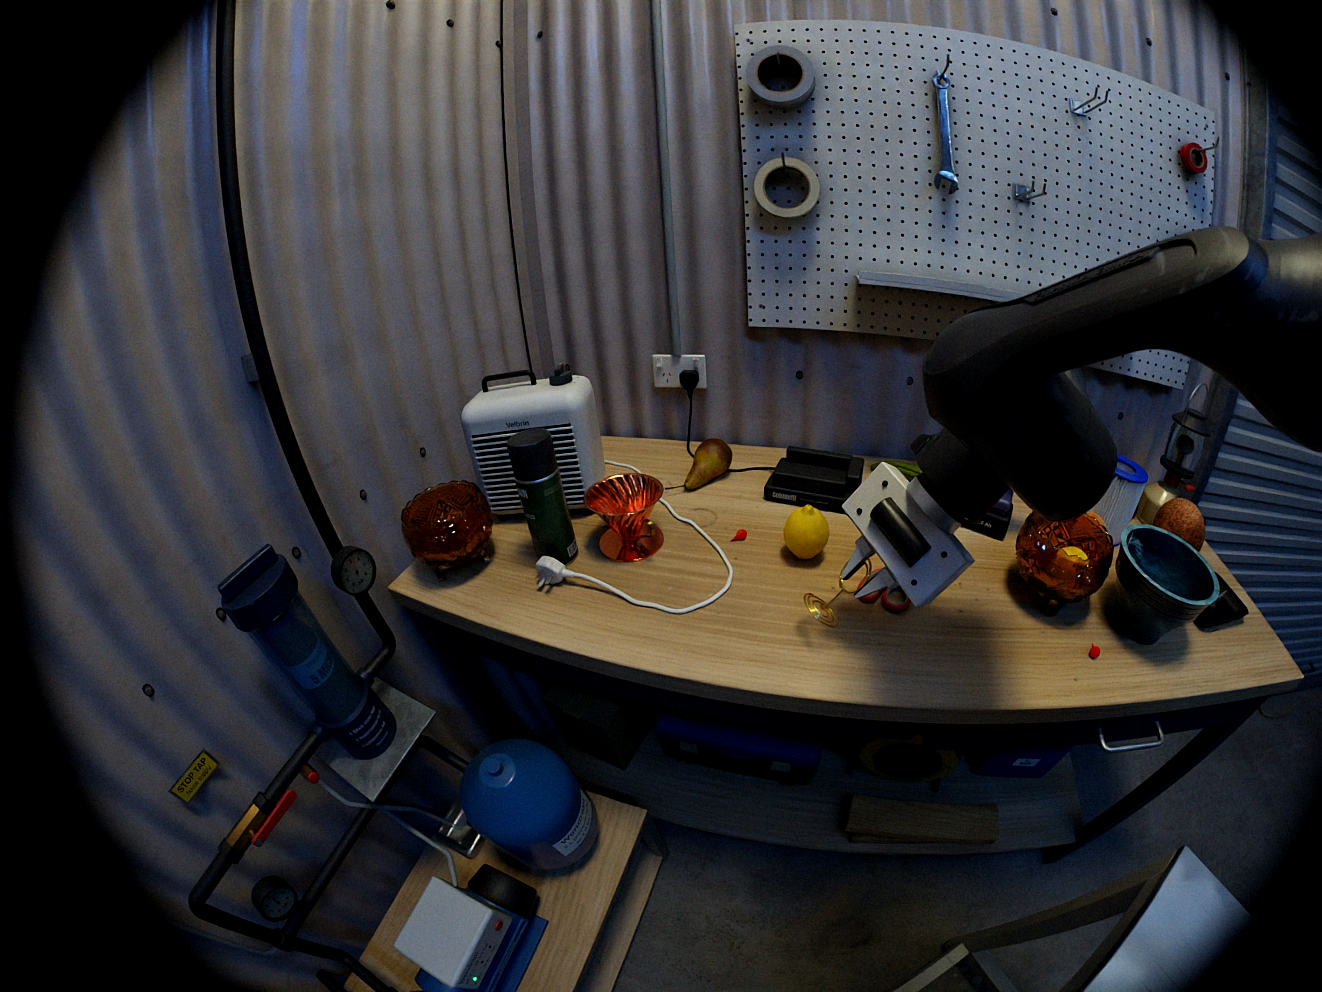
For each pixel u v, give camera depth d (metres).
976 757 0.895
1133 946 0.142
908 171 0.597
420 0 0.358
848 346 0.825
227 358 0.325
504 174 0.742
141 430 0.220
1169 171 0.387
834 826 0.843
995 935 0.443
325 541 0.455
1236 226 0.371
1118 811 0.529
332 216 0.425
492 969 0.362
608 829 0.697
